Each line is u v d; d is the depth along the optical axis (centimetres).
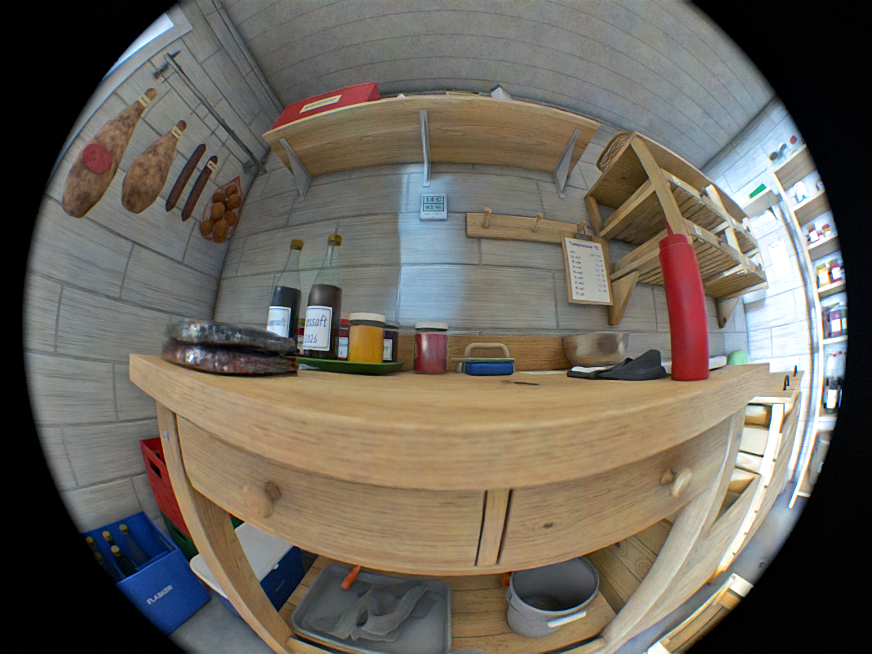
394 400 17.2
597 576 22.8
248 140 69.3
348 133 60.3
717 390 9.7
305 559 52.9
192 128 34.5
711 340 61.3
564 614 16.2
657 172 33.4
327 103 51.9
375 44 55.1
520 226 70.2
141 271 33.8
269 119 76.8
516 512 13.7
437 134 63.5
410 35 51.7
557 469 10.2
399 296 70.5
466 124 58.4
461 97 47.9
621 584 21.7
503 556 12.9
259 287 73.4
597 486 13.5
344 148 67.3
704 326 14.1
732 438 11.3
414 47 59.3
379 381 30.0
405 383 29.3
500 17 37.4
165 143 21.1
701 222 40.6
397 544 13.6
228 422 11.3
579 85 66.2
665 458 13.1
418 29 48.1
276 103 75.4
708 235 30.3
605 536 12.3
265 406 11.4
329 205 77.0
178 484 13.7
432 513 14.0
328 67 64.0
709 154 55.8
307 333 41.6
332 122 54.1
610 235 64.0
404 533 13.8
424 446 10.8
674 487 10.2
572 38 37.9
